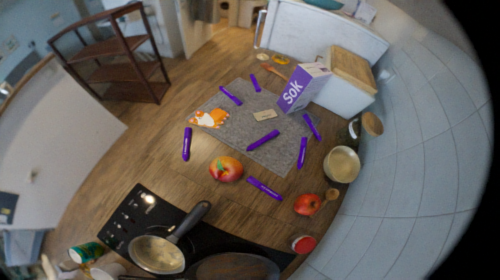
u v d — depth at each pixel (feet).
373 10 1.040
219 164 1.138
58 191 2.900
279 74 1.921
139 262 0.718
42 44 4.694
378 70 1.437
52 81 1.827
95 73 4.446
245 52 6.958
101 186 3.845
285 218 1.108
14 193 1.324
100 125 3.716
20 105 1.341
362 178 1.055
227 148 1.446
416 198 0.341
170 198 1.217
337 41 1.482
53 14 3.562
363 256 0.389
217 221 1.119
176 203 1.196
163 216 1.117
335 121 1.591
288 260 0.863
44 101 1.863
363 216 0.724
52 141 2.417
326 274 0.485
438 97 0.334
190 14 4.680
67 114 2.570
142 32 5.697
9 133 1.229
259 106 1.666
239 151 1.419
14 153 1.412
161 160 1.388
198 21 5.515
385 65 1.240
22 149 1.623
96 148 3.957
